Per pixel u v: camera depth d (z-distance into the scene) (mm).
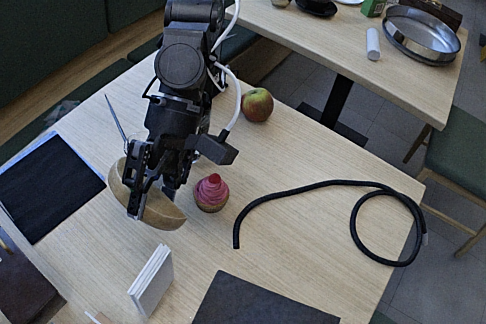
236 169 736
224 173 727
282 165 756
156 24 1599
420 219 717
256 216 676
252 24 1084
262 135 800
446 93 1004
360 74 988
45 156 691
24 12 920
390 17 1219
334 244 658
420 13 1209
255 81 1881
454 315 1292
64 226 610
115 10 1256
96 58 1399
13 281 475
